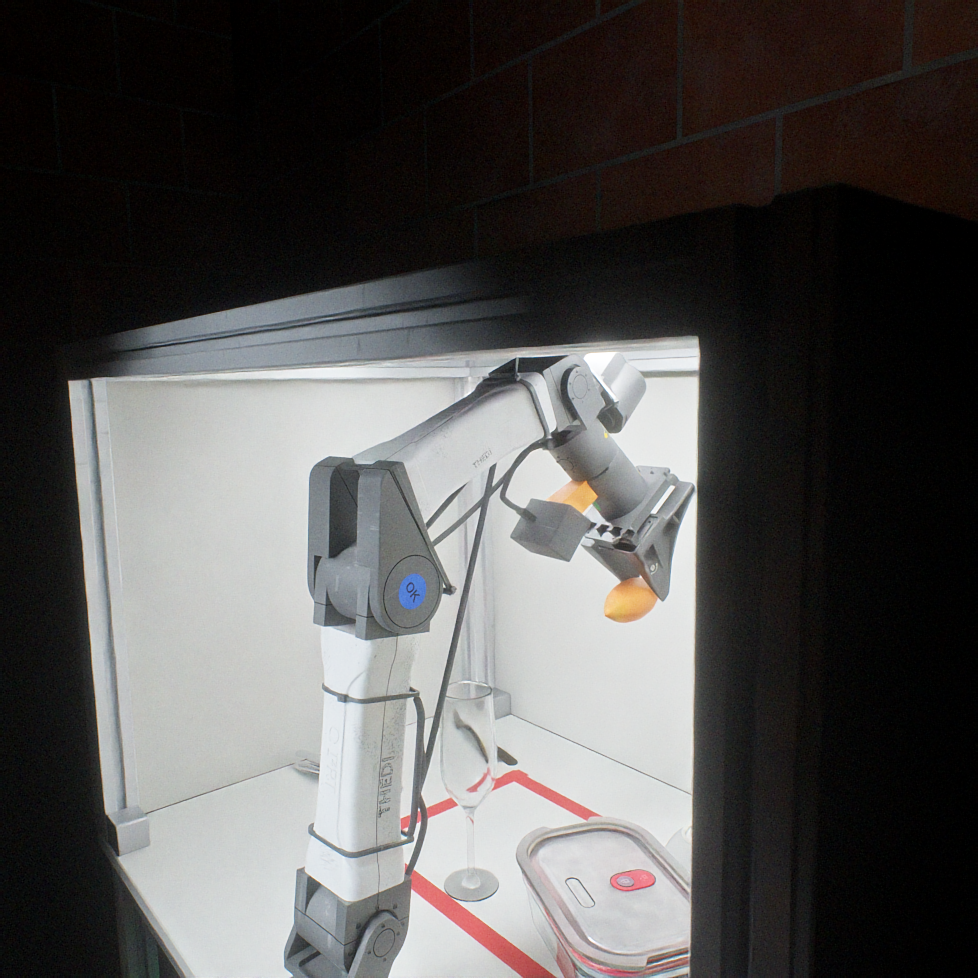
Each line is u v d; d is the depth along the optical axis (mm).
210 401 1026
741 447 255
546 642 1222
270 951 764
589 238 290
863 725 258
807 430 234
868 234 232
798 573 240
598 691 1148
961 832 323
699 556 267
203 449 1025
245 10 2189
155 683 1012
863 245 231
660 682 1060
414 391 1223
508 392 682
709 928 278
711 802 273
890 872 282
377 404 1184
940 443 277
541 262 309
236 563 1067
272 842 948
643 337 275
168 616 1015
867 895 271
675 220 261
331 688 612
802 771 245
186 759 1046
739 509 257
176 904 837
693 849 280
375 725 605
